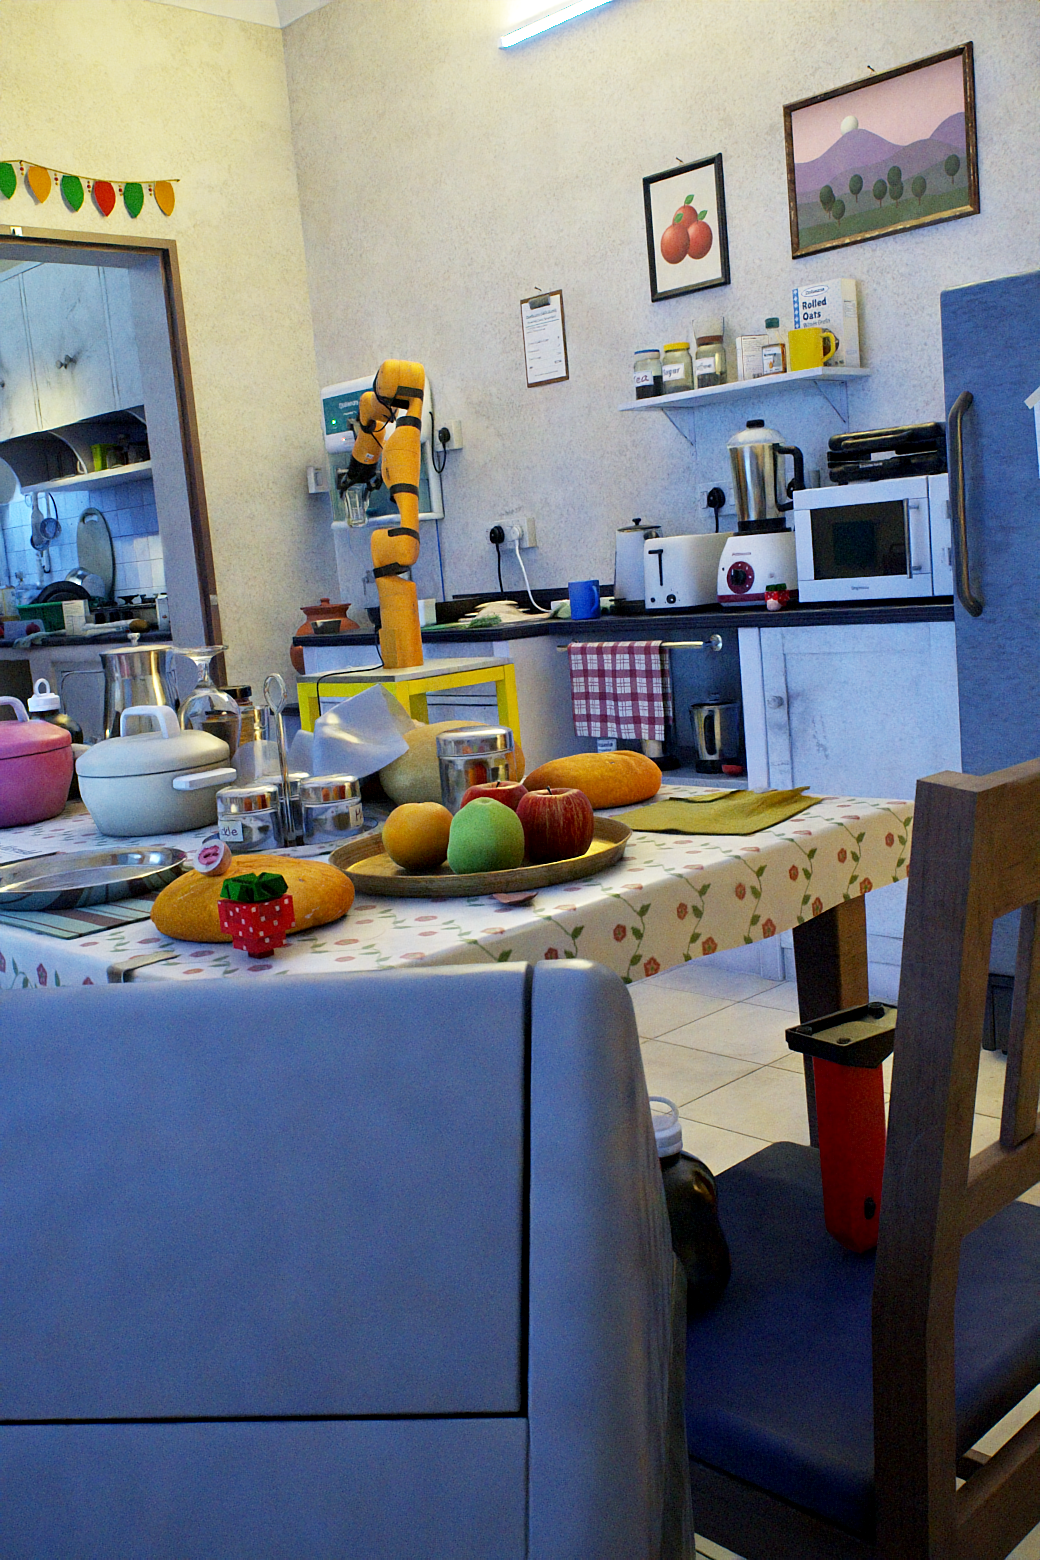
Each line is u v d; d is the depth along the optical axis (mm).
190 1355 591
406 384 3601
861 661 3201
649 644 3522
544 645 3825
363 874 1245
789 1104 2740
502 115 4297
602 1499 544
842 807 1467
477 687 3851
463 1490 550
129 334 5037
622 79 3966
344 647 4230
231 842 1478
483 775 1517
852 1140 1178
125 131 4580
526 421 4425
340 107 4797
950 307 2659
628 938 1190
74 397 5360
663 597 3655
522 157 4267
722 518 3962
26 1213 633
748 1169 1392
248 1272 605
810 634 3275
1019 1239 1212
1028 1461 997
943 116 3330
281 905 1074
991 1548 965
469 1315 584
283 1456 566
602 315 4148
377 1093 639
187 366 4744
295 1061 652
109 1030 674
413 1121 630
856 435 3250
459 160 4451
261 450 4964
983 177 3295
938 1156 835
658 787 1613
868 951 3300
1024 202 3237
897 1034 841
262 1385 581
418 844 1310
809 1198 1320
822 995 1482
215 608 4852
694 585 3622
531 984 681
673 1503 643
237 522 4913
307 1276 601
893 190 3446
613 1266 591
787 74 3606
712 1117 2711
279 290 4986
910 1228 856
